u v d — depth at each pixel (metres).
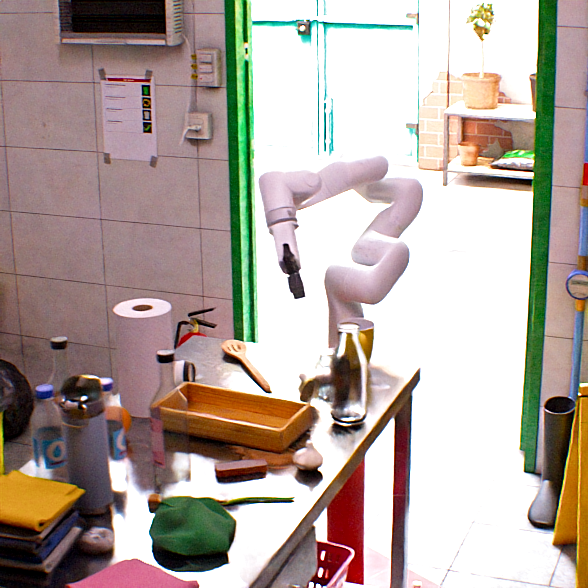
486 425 4.423
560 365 3.902
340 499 3.249
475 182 8.018
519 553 3.553
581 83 3.604
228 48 3.987
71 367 4.623
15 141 4.409
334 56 8.434
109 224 4.366
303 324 5.474
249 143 4.144
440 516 3.785
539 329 3.888
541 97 3.802
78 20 4.061
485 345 5.193
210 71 3.991
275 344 5.241
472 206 7.422
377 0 8.197
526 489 3.940
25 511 2.004
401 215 3.166
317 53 8.448
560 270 3.807
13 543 1.983
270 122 8.766
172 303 4.368
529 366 4.093
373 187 3.217
